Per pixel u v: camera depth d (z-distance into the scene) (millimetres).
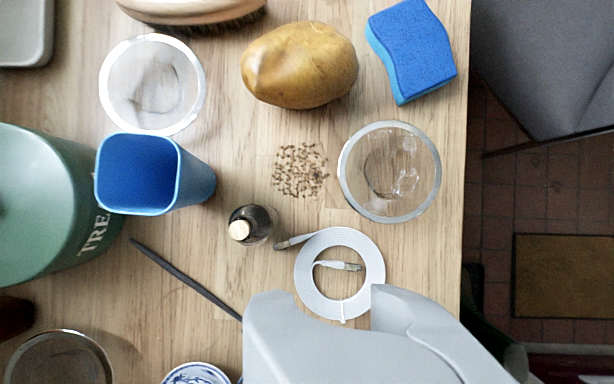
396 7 272
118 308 288
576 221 1221
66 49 291
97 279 288
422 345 86
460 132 299
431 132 298
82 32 291
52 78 290
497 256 1208
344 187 269
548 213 1216
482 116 1216
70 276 287
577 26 721
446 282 296
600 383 1033
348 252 294
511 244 1211
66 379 285
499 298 1206
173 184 284
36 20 285
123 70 292
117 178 209
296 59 222
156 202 242
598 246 1208
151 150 233
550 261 1206
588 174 1223
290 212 293
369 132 296
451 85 299
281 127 294
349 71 237
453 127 299
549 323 1209
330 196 295
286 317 104
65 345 286
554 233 1216
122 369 287
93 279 288
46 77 290
